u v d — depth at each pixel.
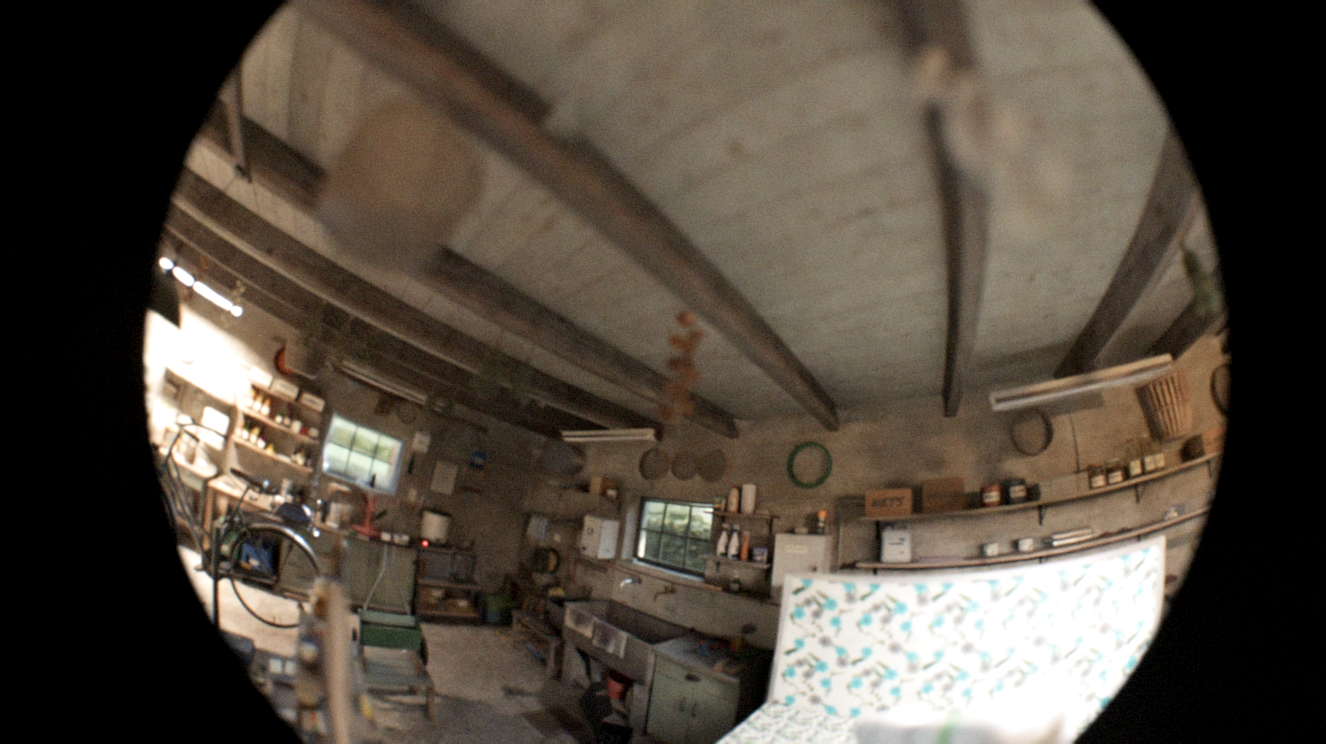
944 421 1.923
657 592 2.438
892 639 1.042
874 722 0.472
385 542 1.620
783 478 2.495
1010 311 1.108
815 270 1.155
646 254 0.931
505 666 2.115
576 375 2.442
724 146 0.767
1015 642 0.694
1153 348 0.899
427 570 2.734
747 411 2.754
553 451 4.161
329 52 0.357
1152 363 0.712
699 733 1.373
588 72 0.596
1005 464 1.546
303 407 2.116
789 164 0.788
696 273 1.088
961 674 0.768
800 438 2.550
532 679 2.040
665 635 2.320
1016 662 0.640
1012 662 0.653
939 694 0.773
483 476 3.832
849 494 2.142
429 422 3.501
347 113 0.559
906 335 1.439
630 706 1.781
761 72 0.572
